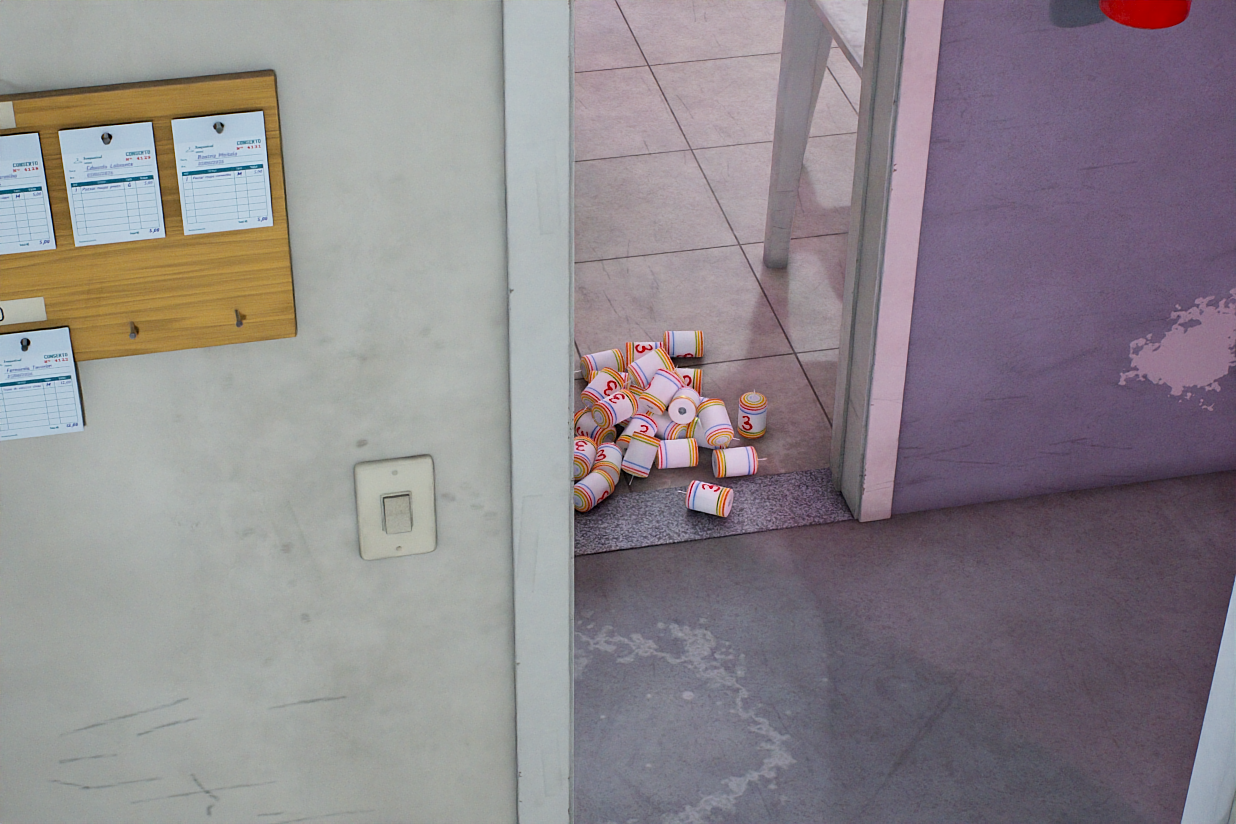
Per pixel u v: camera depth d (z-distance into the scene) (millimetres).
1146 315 3904
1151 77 3625
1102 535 4003
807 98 4447
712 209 4873
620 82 5325
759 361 4423
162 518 2164
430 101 1967
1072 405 3987
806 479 4123
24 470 2101
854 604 3855
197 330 2036
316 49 1917
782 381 4370
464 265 2071
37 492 2118
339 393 2123
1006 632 3799
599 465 4080
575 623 3814
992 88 3576
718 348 4458
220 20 1884
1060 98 3612
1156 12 3374
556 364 2141
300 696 2329
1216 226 3824
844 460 4051
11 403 2026
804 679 3707
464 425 2174
